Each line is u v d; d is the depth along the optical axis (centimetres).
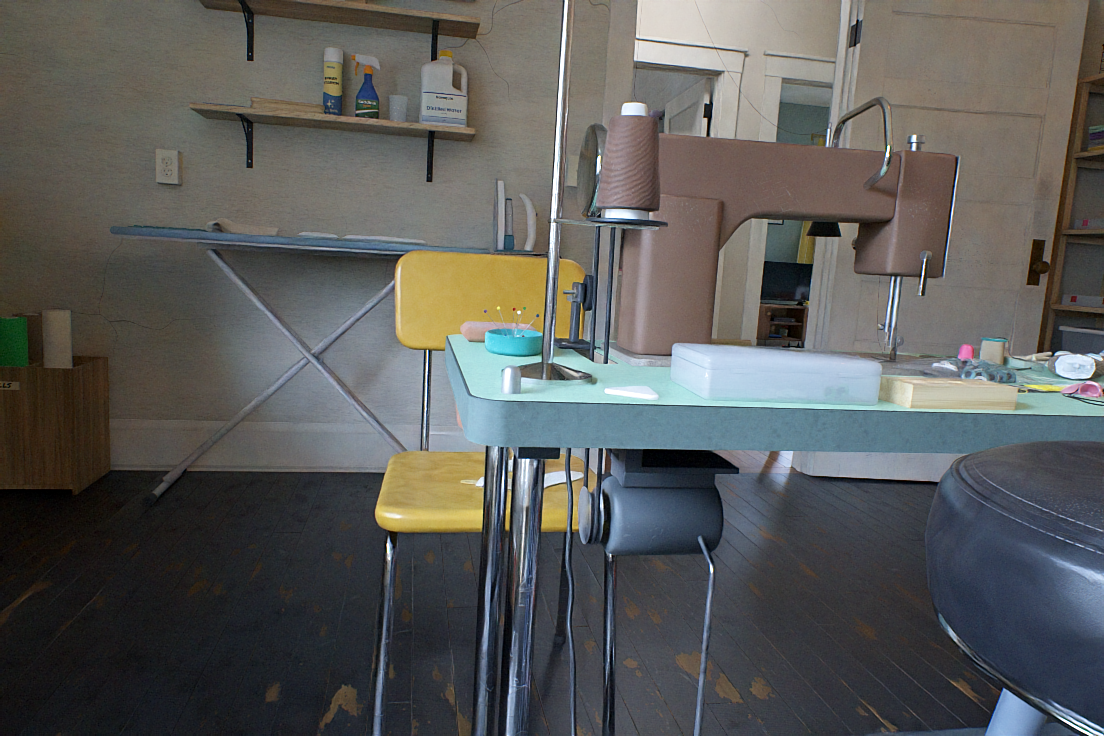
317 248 240.4
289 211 277.6
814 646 176.9
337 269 283.6
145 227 240.8
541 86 286.9
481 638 100.9
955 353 319.1
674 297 91.1
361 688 148.9
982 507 42.9
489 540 98.9
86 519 227.9
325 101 266.5
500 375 74.2
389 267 286.8
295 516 241.2
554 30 284.8
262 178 274.4
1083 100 318.8
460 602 188.4
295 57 270.4
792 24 455.0
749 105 457.6
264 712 139.4
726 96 452.5
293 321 283.5
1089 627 35.4
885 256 97.3
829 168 93.3
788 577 216.4
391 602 120.2
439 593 192.7
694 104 485.2
